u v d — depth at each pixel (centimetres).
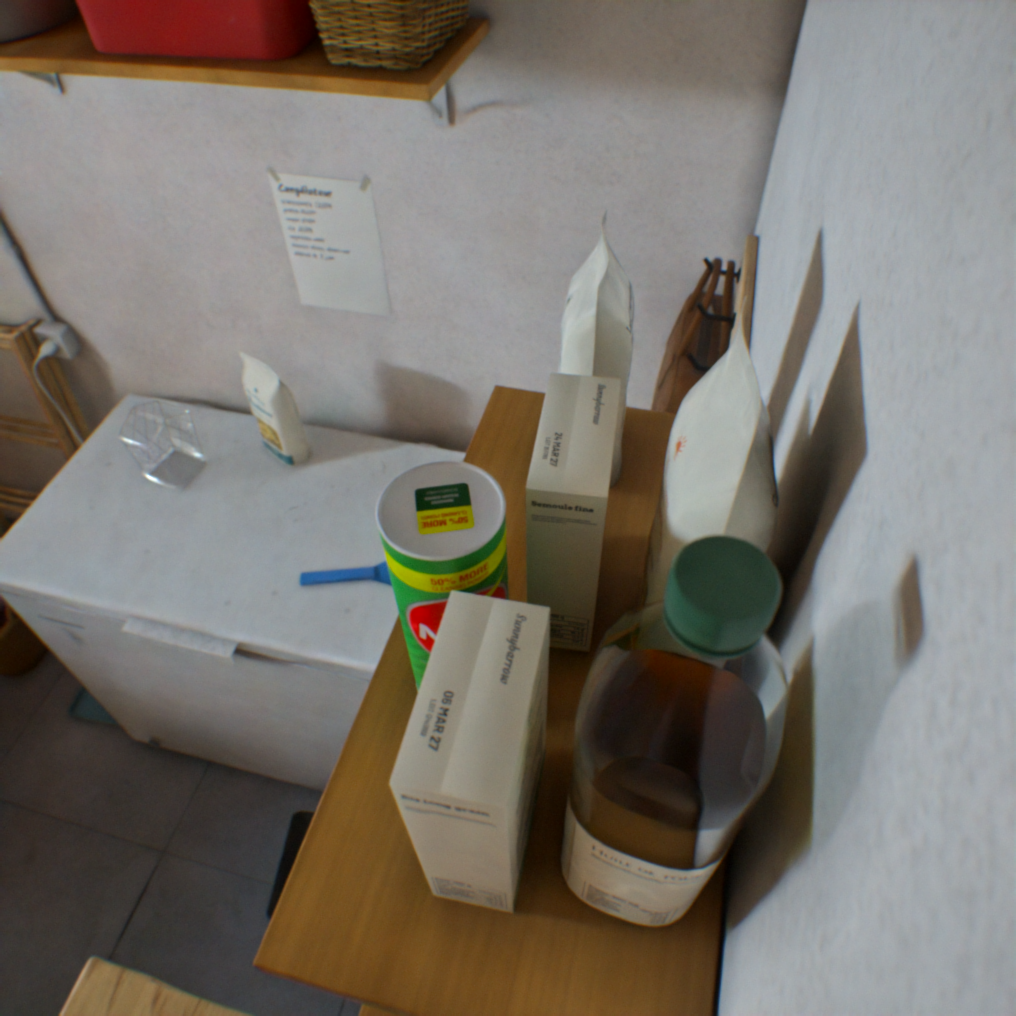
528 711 32.5
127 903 191.1
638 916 39.4
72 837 201.7
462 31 108.7
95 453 176.3
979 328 21.9
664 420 69.2
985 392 20.7
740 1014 34.7
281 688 158.4
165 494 167.8
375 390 179.4
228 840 201.8
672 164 123.3
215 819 205.4
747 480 34.7
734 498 34.5
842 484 35.4
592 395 46.6
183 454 175.8
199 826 204.2
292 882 43.8
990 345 20.9
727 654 23.5
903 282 30.9
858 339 37.3
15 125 147.3
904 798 21.1
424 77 97.1
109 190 154.1
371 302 159.9
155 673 170.9
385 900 43.2
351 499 166.7
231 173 144.4
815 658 34.4
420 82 96.0
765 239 103.2
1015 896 14.5
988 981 14.8
